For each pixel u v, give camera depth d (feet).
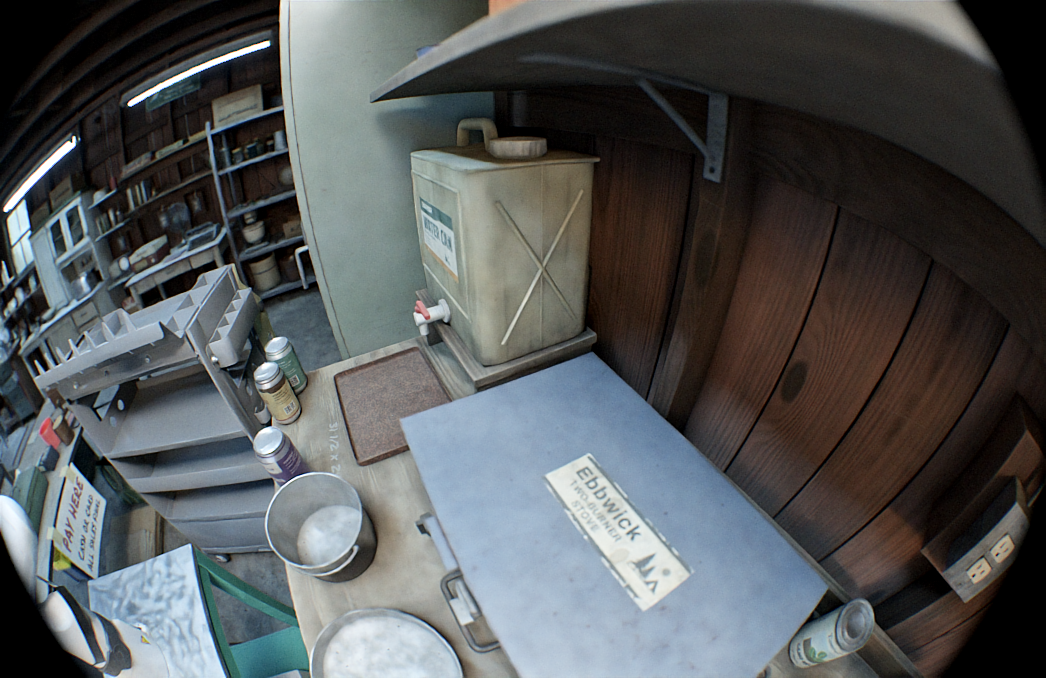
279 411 1.925
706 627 0.738
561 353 1.964
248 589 1.594
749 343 1.518
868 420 0.941
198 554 1.267
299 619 1.019
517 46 0.561
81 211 3.850
